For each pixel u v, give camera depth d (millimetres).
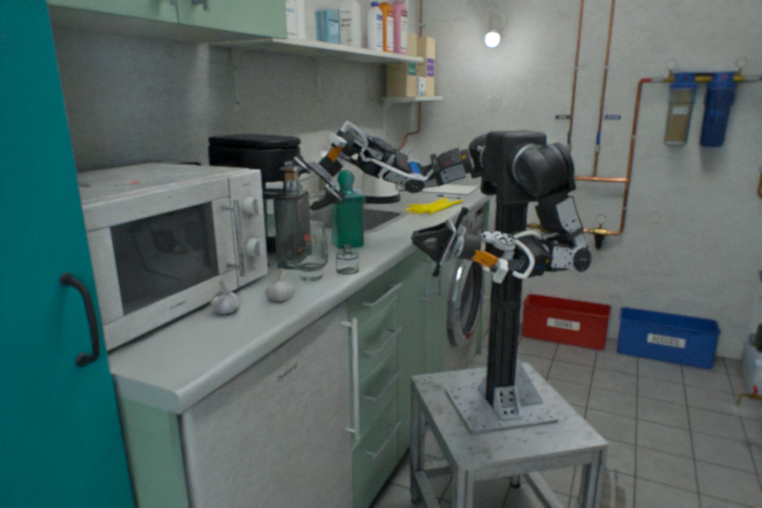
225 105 1730
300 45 1673
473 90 2992
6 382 708
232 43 1596
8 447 720
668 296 2842
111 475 879
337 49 1855
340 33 2250
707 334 2631
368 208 2114
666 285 2832
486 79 2946
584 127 2798
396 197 2238
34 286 726
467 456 1326
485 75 2943
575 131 2822
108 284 908
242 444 1012
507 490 1878
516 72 2870
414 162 1522
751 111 2476
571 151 2857
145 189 993
